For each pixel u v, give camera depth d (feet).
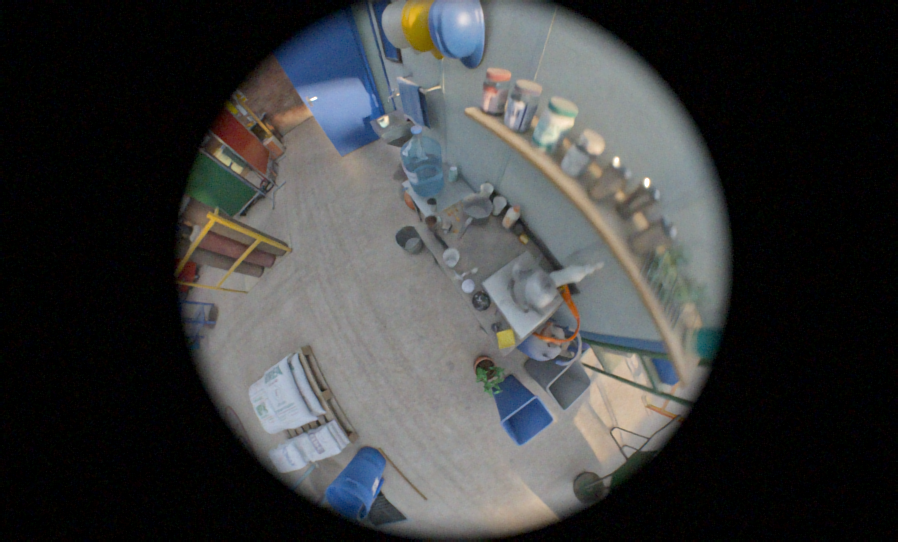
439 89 2.294
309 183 6.781
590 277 2.102
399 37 1.457
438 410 4.083
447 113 2.667
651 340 1.392
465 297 2.669
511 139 1.262
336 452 2.698
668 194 0.759
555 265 2.687
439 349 4.653
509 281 2.454
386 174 6.641
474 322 4.878
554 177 1.133
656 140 0.644
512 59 1.092
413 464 3.444
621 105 0.705
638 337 1.600
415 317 4.935
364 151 7.246
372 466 2.881
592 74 0.706
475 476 3.286
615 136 0.905
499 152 2.326
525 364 4.372
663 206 0.839
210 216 2.274
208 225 2.345
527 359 4.501
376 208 6.105
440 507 2.807
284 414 2.651
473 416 4.011
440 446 3.689
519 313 2.315
